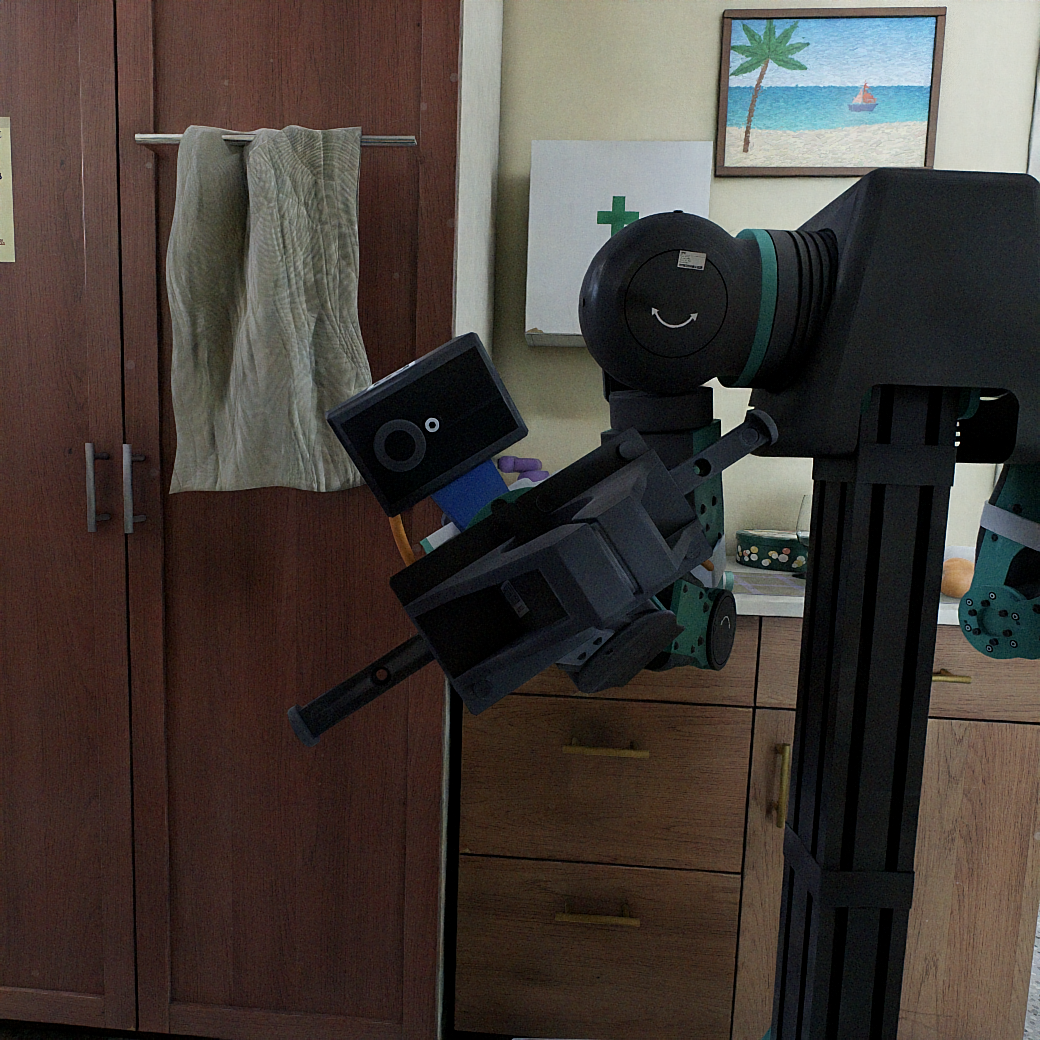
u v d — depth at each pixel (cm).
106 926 117.9
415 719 110.7
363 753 112.7
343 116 103.1
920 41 145.4
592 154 137.6
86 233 106.5
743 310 40.1
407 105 102.3
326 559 109.9
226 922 117.3
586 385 157.7
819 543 48.7
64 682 114.9
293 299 96.4
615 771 114.1
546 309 141.1
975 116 146.9
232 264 99.2
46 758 116.5
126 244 106.2
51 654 114.6
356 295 98.1
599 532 13.8
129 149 104.8
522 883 117.1
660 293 39.6
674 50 149.5
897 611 44.1
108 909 117.6
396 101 102.3
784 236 41.5
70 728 115.6
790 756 111.9
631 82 150.7
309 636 111.4
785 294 40.1
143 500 110.1
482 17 120.2
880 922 47.2
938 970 113.8
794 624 109.8
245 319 97.6
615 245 39.8
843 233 40.2
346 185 96.2
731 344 40.8
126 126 104.5
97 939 119.2
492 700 19.6
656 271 39.3
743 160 150.0
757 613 108.8
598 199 138.4
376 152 103.3
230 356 100.0
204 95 104.1
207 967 118.4
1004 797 110.3
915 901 113.0
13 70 105.5
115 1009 119.4
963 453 48.5
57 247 107.8
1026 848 110.9
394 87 102.2
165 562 111.7
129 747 114.5
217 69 103.6
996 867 111.5
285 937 116.9
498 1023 119.9
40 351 109.6
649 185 137.5
